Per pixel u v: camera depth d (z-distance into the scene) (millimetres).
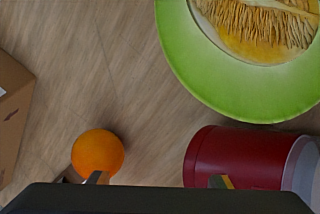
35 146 684
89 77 526
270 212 143
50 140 651
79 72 531
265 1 275
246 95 303
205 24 320
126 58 477
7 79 563
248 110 304
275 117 292
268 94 291
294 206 148
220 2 297
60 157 662
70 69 536
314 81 268
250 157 377
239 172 378
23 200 145
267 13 278
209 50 314
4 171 727
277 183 357
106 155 517
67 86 558
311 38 269
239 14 292
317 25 262
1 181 751
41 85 586
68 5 479
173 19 328
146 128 522
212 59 314
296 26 266
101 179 206
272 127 424
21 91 570
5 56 581
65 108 586
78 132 601
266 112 295
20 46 564
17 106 592
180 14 323
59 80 560
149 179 575
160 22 337
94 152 515
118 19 452
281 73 281
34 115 636
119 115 535
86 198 148
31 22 527
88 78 528
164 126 504
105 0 447
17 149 709
